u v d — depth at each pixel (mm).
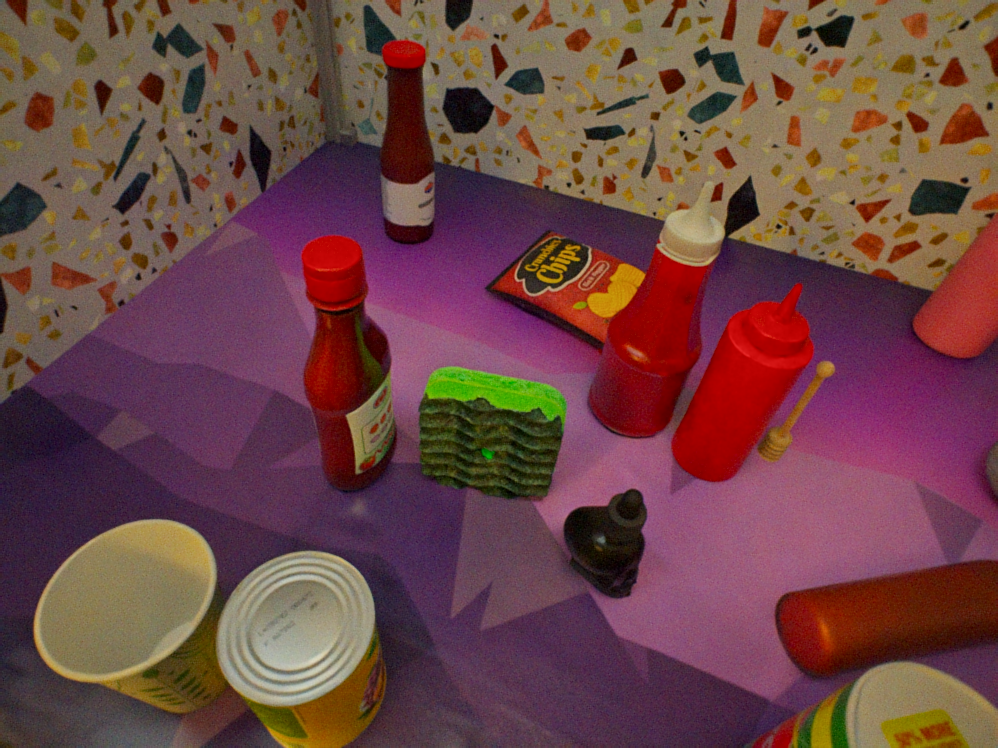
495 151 779
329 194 744
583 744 360
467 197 763
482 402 399
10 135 441
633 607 420
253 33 640
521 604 416
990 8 526
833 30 572
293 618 299
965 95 572
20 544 416
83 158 499
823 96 611
